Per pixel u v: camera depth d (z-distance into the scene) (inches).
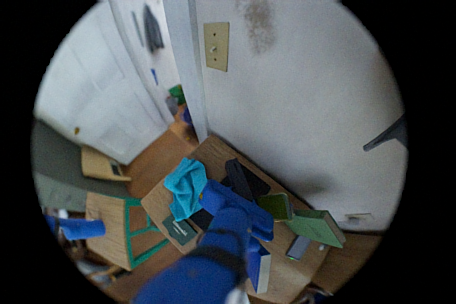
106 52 13.54
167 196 13.12
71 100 11.70
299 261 7.25
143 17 21.76
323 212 4.90
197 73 9.86
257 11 2.82
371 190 2.98
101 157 31.51
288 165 11.19
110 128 30.94
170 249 29.94
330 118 4.63
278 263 7.81
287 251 8.54
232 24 4.35
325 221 4.34
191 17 4.59
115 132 33.97
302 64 3.93
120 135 36.96
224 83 9.53
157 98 43.40
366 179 3.43
